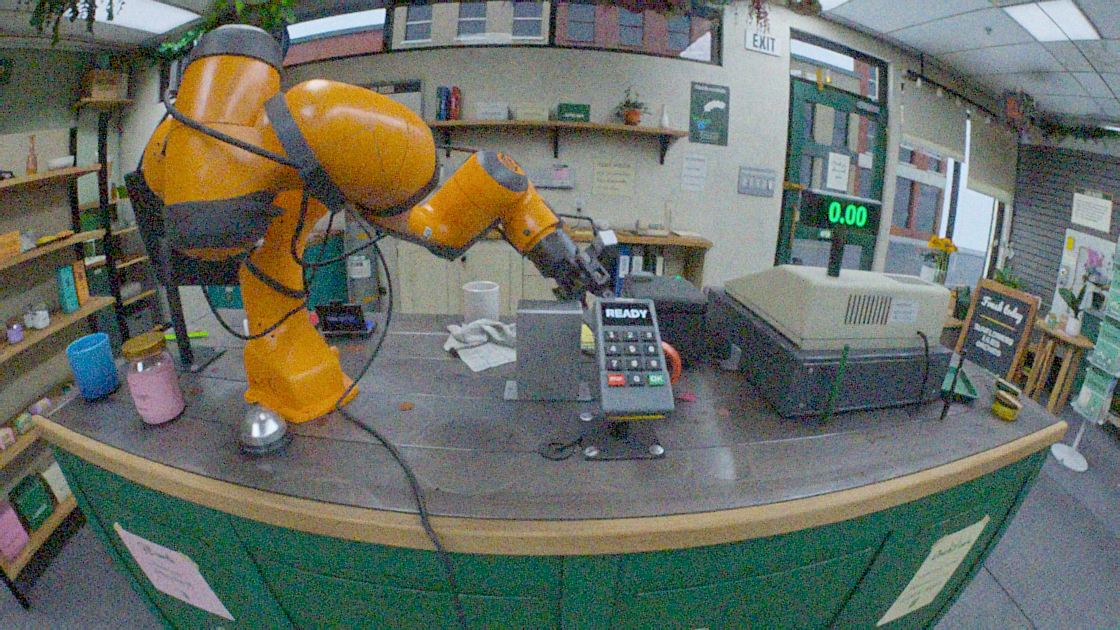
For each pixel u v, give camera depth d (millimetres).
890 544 521
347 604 485
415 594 470
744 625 555
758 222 3004
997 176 2943
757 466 524
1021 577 889
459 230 614
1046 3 910
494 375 756
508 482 489
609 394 484
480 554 444
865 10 2147
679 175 2866
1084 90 1414
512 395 683
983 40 1761
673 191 2900
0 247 550
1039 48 1382
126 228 2316
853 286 603
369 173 343
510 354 840
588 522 432
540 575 461
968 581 671
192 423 494
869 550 521
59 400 420
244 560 446
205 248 270
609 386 491
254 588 469
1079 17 777
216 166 253
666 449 567
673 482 499
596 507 456
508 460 530
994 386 707
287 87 2438
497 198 599
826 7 2299
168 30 1963
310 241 2337
